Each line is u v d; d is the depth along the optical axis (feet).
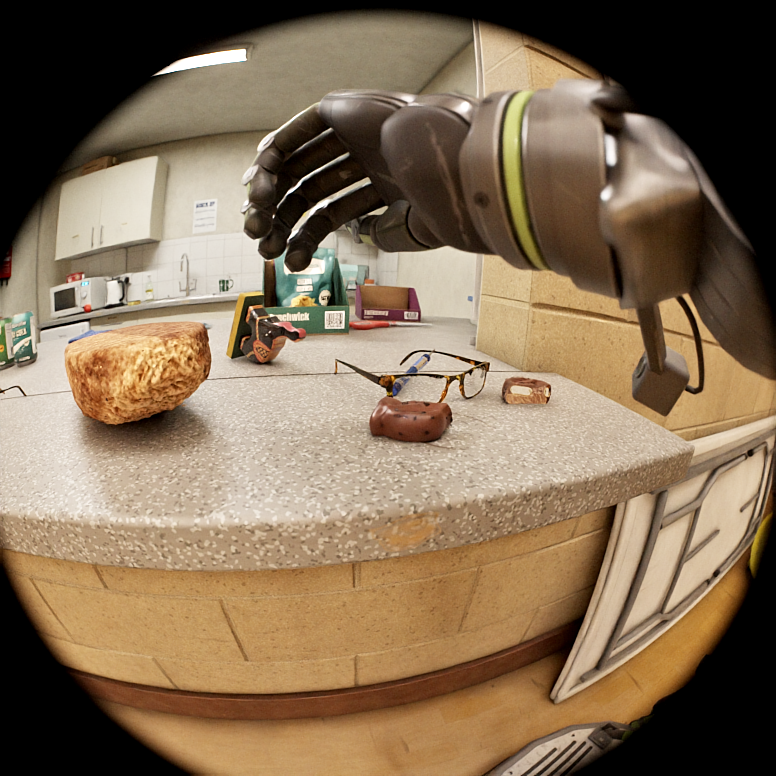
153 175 6.282
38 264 6.600
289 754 1.902
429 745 2.077
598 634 2.245
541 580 2.272
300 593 1.757
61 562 1.314
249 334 1.483
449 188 0.271
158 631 1.638
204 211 7.930
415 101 0.256
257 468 0.687
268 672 1.983
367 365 1.488
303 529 0.566
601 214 0.170
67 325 6.367
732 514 2.894
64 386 1.130
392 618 1.992
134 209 6.489
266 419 0.918
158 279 8.249
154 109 4.583
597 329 1.600
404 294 3.266
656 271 0.207
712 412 2.307
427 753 1.995
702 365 0.333
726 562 3.081
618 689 2.264
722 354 2.084
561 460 0.769
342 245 9.292
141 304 6.756
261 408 0.989
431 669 2.417
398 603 1.944
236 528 0.536
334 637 1.947
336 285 2.454
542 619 2.563
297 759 1.865
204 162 7.332
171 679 1.873
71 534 0.458
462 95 0.228
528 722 2.183
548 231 0.229
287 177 0.504
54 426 0.769
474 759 1.889
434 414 0.827
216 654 1.808
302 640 1.898
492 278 1.740
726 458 2.369
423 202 0.308
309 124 0.394
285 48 3.522
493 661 2.528
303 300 2.179
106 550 0.488
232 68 3.873
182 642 1.711
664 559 2.346
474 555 1.941
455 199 0.281
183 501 0.558
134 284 8.066
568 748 1.346
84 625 1.500
